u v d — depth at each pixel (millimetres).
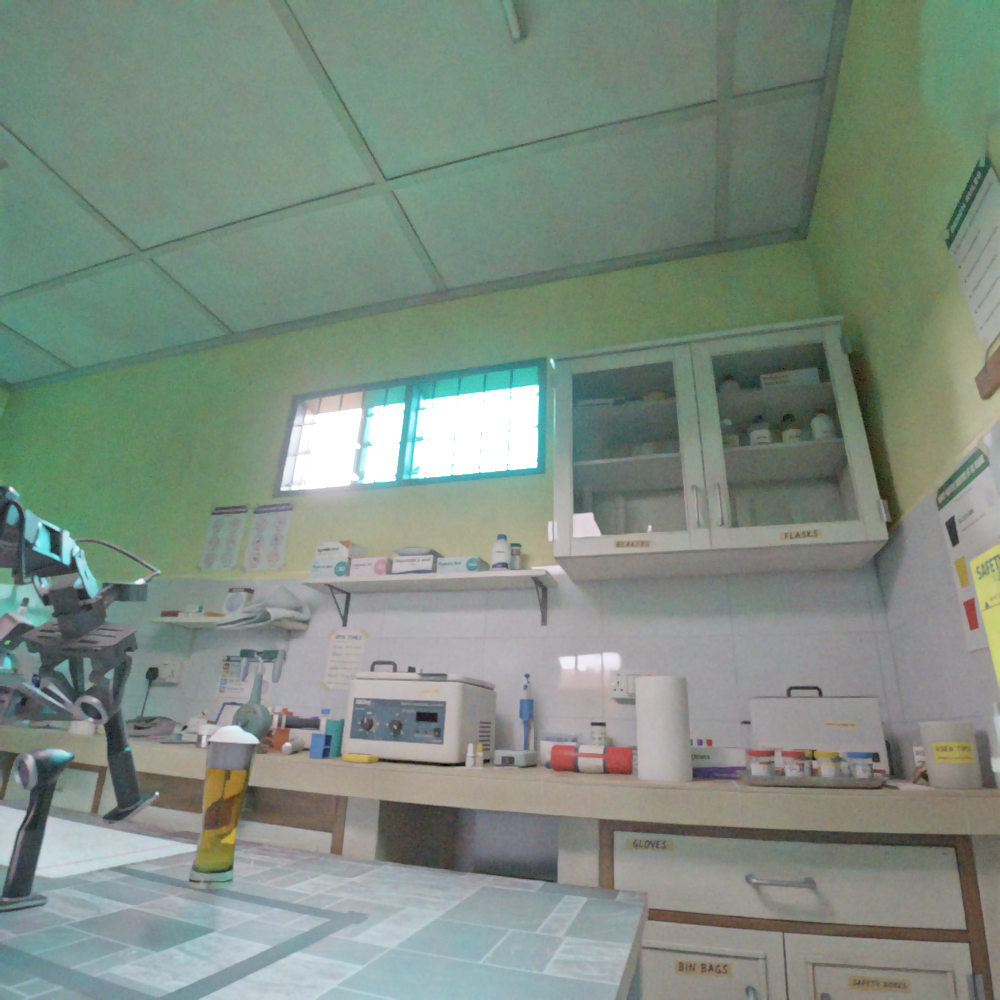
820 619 1695
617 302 2362
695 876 1116
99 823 1186
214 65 1704
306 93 1791
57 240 2385
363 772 1344
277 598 2060
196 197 2179
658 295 2314
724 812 1102
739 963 1039
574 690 1831
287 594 2081
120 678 723
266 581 2345
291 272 2557
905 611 1495
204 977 527
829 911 1029
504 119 1860
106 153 1992
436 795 1276
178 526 2623
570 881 1178
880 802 1031
